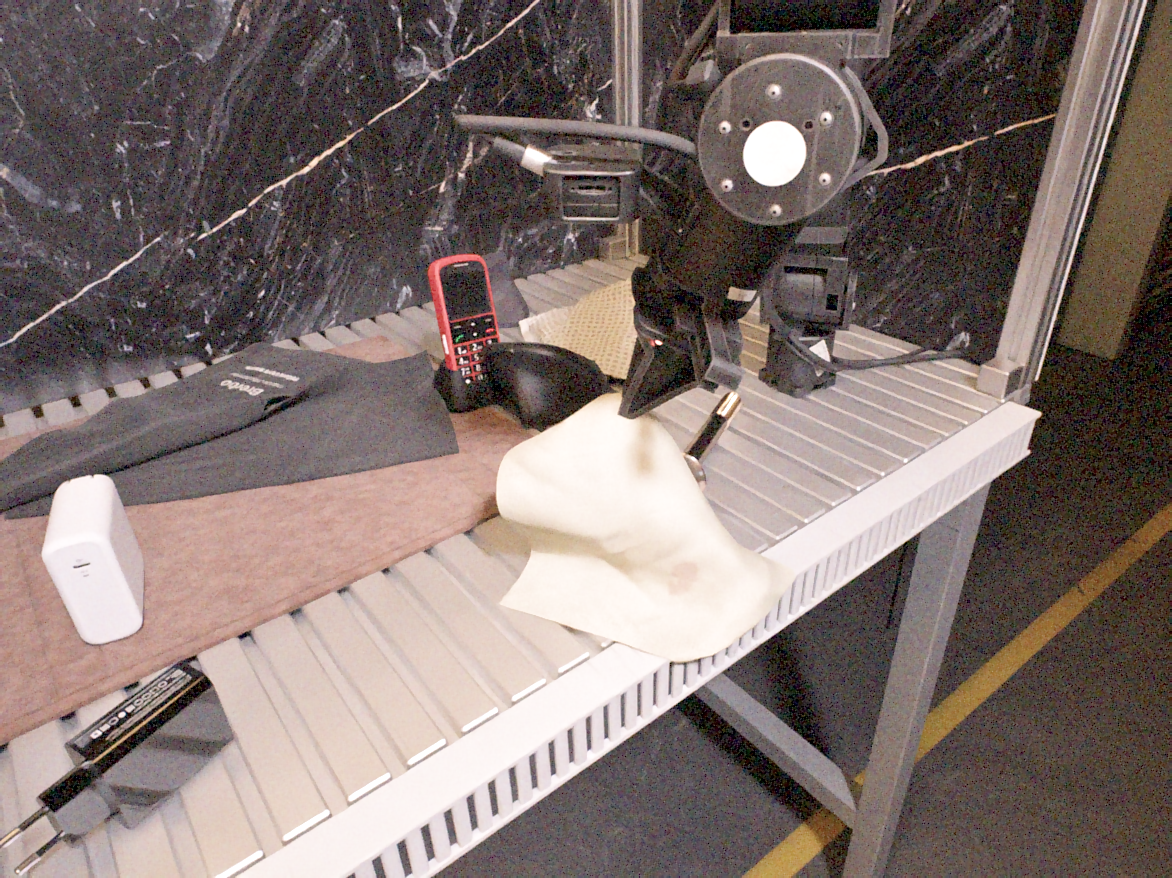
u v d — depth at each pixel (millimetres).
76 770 341
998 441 652
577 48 968
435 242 946
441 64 868
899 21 726
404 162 884
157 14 691
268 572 515
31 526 567
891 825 1070
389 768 400
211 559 528
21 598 498
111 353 770
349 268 891
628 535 463
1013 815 1309
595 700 424
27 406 742
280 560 525
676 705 1527
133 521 569
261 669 461
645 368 426
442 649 456
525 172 988
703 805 1339
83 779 341
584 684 434
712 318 382
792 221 305
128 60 690
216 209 780
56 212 699
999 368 705
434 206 928
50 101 667
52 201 694
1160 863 1232
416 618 479
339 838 358
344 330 896
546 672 454
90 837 371
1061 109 619
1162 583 1798
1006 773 1378
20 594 502
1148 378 2713
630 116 1022
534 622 473
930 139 740
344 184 851
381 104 843
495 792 399
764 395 728
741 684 1569
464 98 900
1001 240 719
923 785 1362
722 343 363
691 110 964
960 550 818
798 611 536
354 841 357
